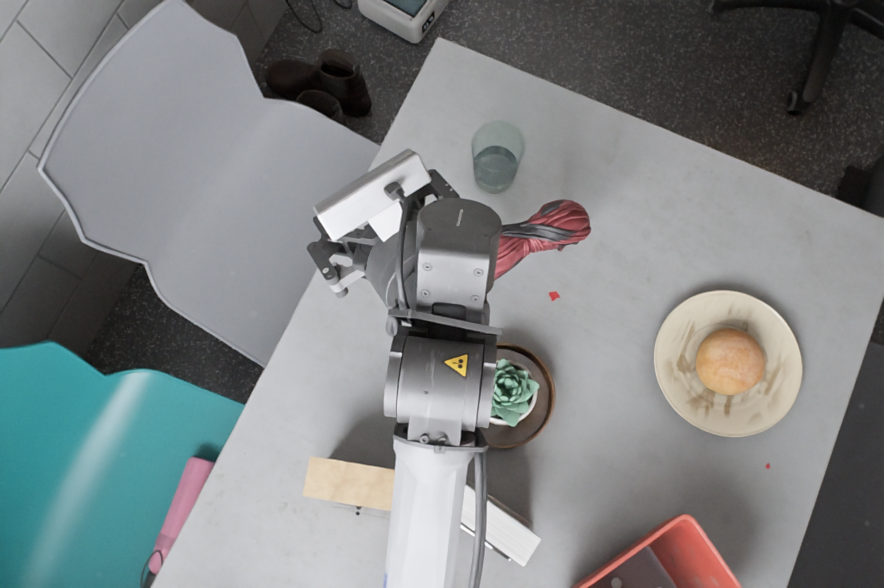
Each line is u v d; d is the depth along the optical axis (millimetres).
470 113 1093
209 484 971
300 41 1961
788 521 956
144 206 1258
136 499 1256
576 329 1016
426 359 470
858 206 1797
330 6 1985
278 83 1886
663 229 1049
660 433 983
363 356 1009
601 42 1955
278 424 989
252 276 1341
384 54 1950
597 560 946
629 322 1018
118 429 1271
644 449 978
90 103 1069
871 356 1283
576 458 976
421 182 561
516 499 964
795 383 978
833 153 1877
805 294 1026
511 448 980
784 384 982
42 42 1233
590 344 1011
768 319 1001
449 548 489
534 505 963
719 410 980
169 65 1157
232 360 1763
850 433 1273
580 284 1031
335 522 959
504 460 976
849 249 1041
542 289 1030
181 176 1309
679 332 1002
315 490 852
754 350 951
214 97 1281
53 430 1205
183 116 1247
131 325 1784
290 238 1363
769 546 949
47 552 1220
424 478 480
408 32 1890
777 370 990
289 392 999
